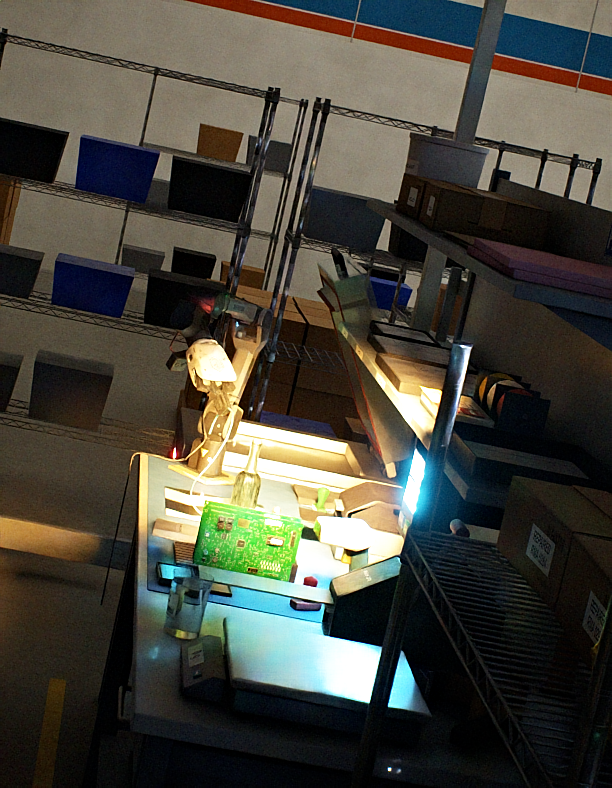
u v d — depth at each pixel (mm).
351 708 2821
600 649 1474
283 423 7935
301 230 7651
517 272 2809
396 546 3948
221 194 7666
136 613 3266
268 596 3552
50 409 7754
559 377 3556
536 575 2168
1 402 7736
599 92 19136
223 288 7835
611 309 2732
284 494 4503
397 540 3946
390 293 12437
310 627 3411
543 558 2151
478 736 2898
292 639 3066
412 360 3965
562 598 2045
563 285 2818
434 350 4233
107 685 4653
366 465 4963
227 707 2870
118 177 7628
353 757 2791
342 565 3923
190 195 7661
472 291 4565
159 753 2789
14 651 5668
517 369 3916
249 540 3617
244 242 7638
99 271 7669
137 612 3269
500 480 2847
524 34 18995
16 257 7636
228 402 4160
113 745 4603
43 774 4758
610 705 1473
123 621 4632
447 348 4333
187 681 2874
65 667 5624
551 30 19008
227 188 7661
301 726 2858
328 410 9251
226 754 2807
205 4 18728
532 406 3265
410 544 2351
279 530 3619
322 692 2823
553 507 2183
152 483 4307
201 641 3042
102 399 7756
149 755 2789
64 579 6559
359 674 2955
